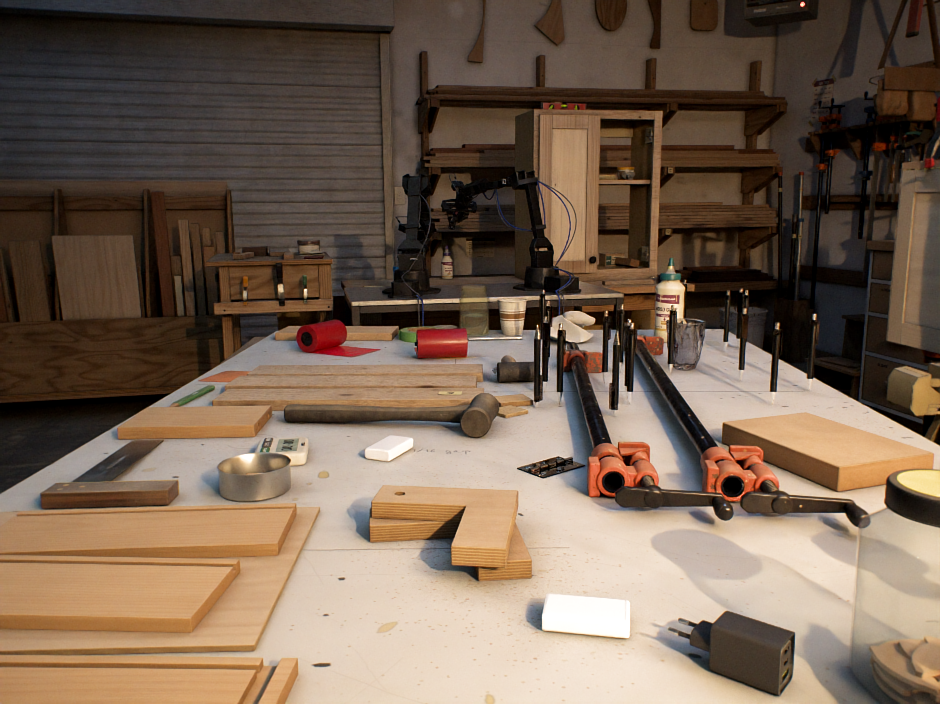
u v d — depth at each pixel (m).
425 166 5.015
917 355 3.699
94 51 4.850
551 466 1.060
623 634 0.645
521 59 5.421
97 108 4.901
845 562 0.785
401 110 5.308
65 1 4.532
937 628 0.666
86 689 0.569
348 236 5.327
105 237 3.976
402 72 5.269
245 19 4.741
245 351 1.923
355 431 1.241
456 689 0.584
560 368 1.379
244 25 5.006
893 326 2.171
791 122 5.648
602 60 5.541
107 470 1.048
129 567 0.743
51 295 4.246
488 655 0.627
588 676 0.599
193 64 4.975
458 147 5.429
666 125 5.719
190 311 4.166
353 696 0.577
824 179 5.331
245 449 1.156
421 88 5.255
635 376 1.616
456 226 5.125
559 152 3.619
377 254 5.381
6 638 0.651
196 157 5.055
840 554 0.802
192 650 0.635
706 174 5.847
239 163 5.108
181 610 0.664
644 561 0.787
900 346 3.797
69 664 0.603
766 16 4.889
